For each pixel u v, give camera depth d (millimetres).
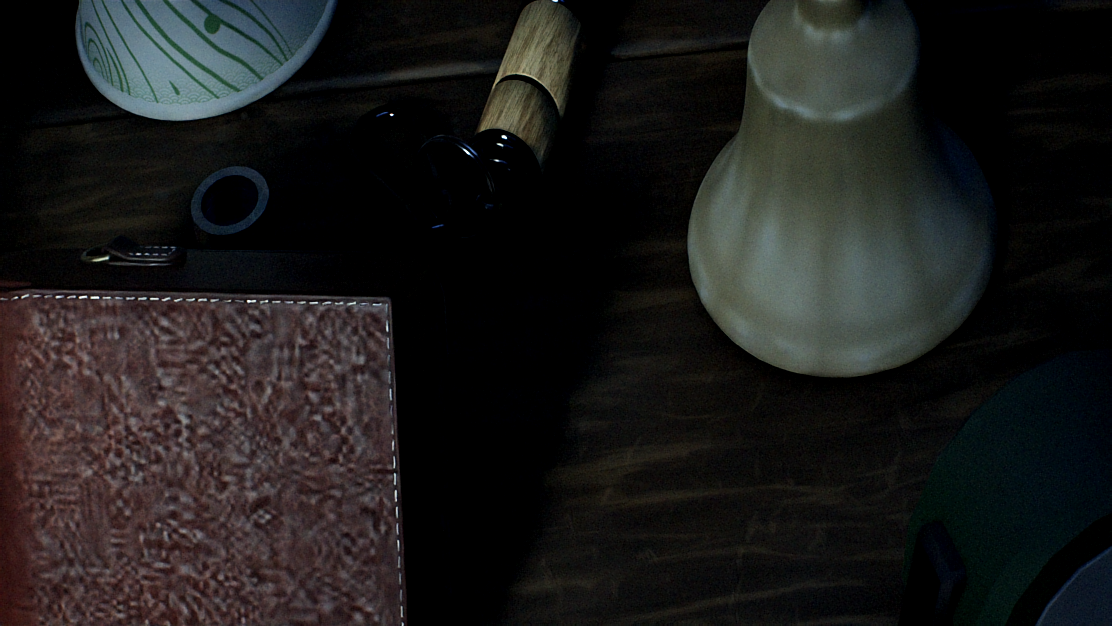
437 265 773
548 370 745
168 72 809
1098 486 602
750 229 735
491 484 725
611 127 797
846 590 692
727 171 750
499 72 785
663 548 706
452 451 733
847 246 722
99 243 793
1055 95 785
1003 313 739
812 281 726
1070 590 608
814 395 730
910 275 727
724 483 716
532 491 722
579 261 767
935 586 616
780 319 730
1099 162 768
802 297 728
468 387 745
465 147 759
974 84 791
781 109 712
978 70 794
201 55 806
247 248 746
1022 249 752
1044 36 799
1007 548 606
